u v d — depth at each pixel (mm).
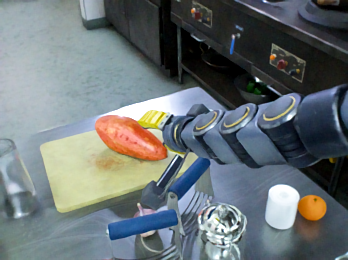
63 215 849
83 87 3156
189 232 783
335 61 1625
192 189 897
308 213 787
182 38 2928
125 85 3156
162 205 862
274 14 1885
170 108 1170
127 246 778
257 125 368
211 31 2415
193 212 842
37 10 4670
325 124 310
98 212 852
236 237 696
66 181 914
